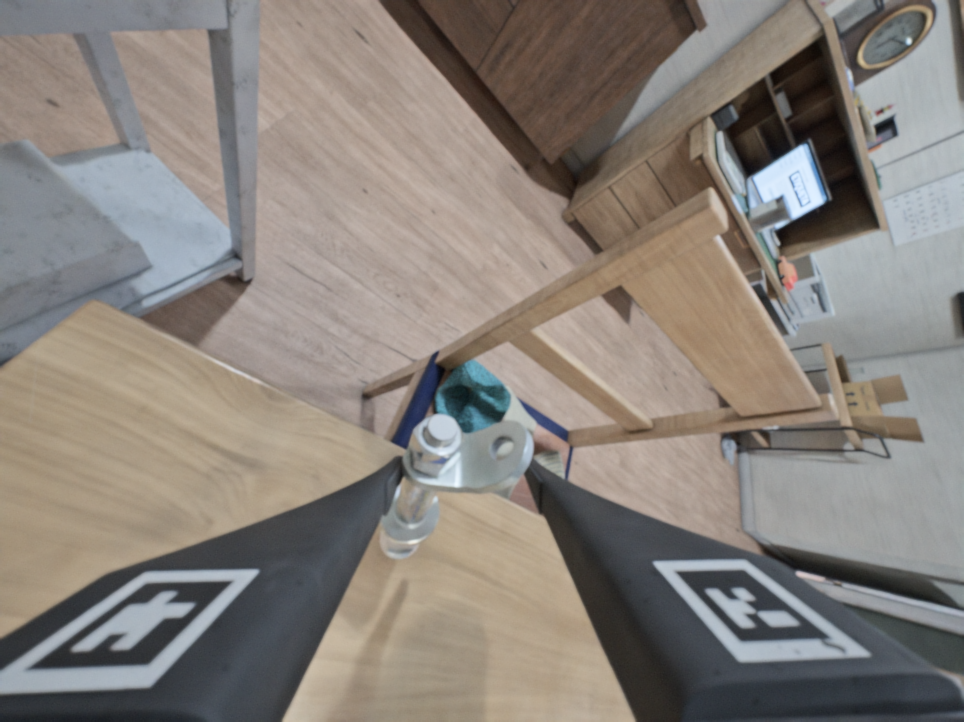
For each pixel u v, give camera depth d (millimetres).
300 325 855
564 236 1767
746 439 2682
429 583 195
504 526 238
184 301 721
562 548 79
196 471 144
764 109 1395
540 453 633
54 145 650
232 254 672
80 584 119
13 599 110
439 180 1283
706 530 2025
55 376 126
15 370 120
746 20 1278
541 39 1200
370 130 1132
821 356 2518
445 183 1300
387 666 172
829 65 1104
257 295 810
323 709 152
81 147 674
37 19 215
